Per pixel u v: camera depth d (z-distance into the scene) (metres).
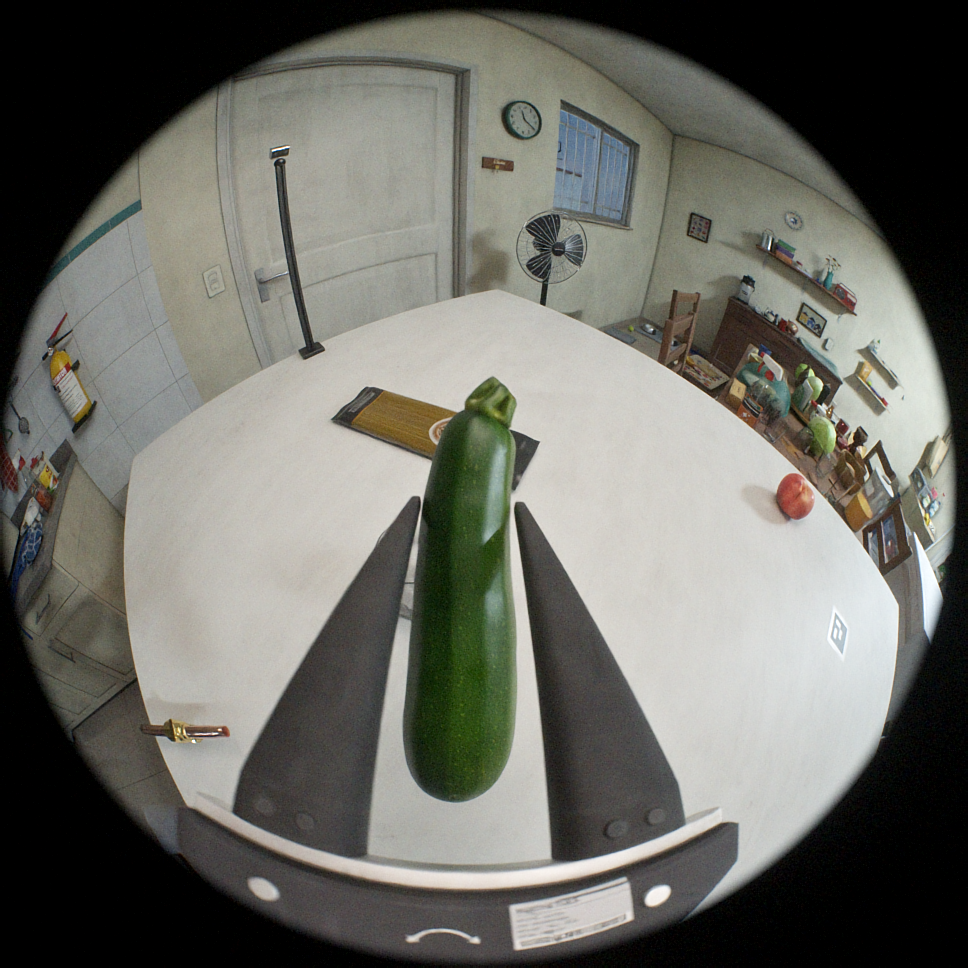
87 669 0.393
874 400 1.179
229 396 0.624
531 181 1.249
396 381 0.627
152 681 0.221
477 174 1.069
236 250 0.702
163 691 0.220
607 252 2.096
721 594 0.351
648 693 0.280
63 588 0.310
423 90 0.579
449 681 0.107
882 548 0.486
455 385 0.618
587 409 0.585
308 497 0.442
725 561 0.383
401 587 0.095
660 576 0.375
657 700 0.273
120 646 0.574
